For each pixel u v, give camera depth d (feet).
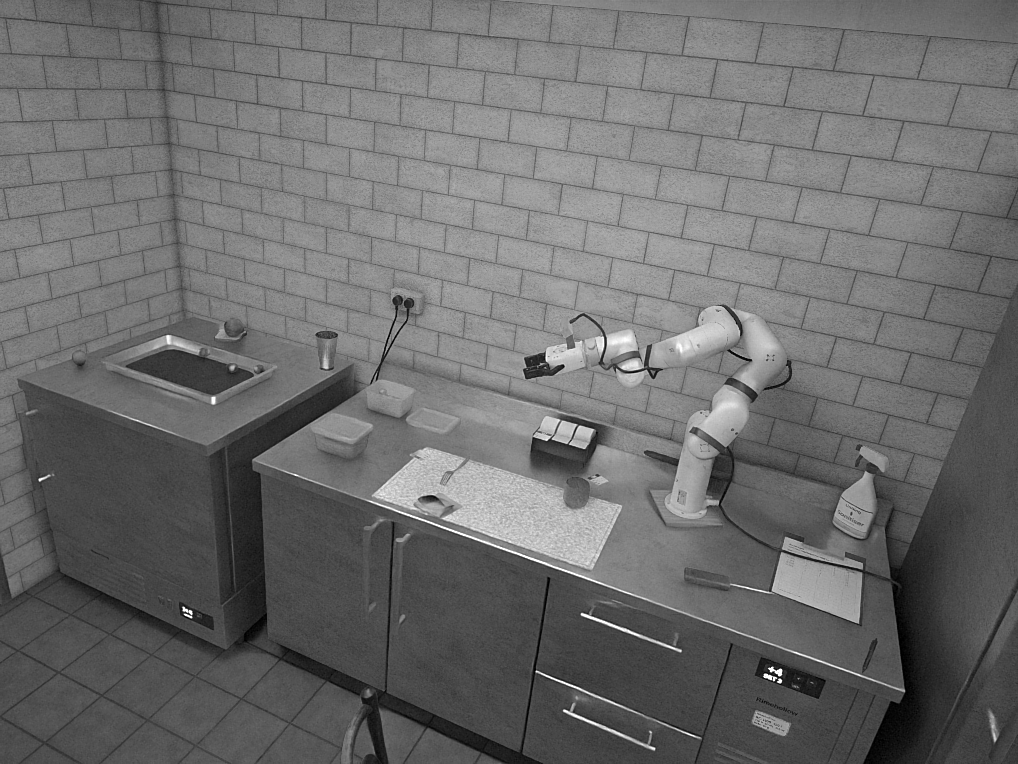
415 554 6.715
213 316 9.999
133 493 7.626
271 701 7.818
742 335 6.233
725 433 6.205
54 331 8.420
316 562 7.310
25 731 7.200
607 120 6.986
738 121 6.531
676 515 6.846
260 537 8.056
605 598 6.013
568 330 6.032
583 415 8.210
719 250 6.986
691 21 6.405
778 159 6.507
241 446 7.347
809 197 6.513
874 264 6.490
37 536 8.897
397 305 8.479
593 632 6.189
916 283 6.409
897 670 5.327
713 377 7.447
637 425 7.982
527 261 7.831
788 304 6.904
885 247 6.408
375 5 7.520
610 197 7.231
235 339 9.142
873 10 5.855
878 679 5.224
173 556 7.729
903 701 5.940
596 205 7.316
